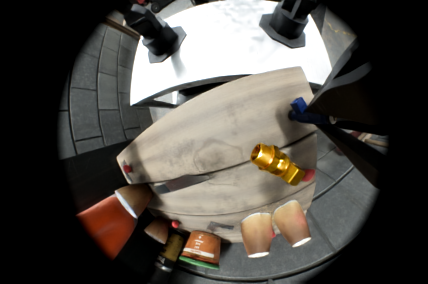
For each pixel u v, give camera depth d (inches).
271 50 7.43
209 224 6.45
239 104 4.18
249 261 4.27
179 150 5.03
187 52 8.63
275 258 3.58
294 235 2.68
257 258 4.35
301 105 2.68
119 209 3.52
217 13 6.51
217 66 8.79
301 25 3.54
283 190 4.82
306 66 7.03
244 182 4.96
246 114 4.24
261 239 3.41
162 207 6.93
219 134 4.57
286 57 7.32
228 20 6.82
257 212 5.45
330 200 5.53
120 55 14.95
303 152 4.19
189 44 8.32
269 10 5.21
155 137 5.11
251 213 5.52
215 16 6.72
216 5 5.92
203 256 3.97
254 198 5.15
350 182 4.65
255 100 4.05
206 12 6.52
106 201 3.04
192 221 6.70
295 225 3.13
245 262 4.27
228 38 7.71
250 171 4.77
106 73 11.28
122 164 6.49
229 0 5.35
